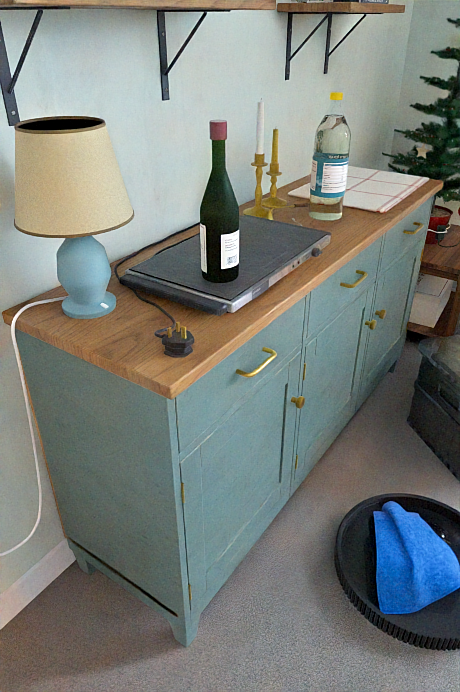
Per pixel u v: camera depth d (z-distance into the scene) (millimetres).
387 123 2512
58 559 1430
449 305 2575
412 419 1974
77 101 1063
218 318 1016
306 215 1546
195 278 1077
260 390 1161
